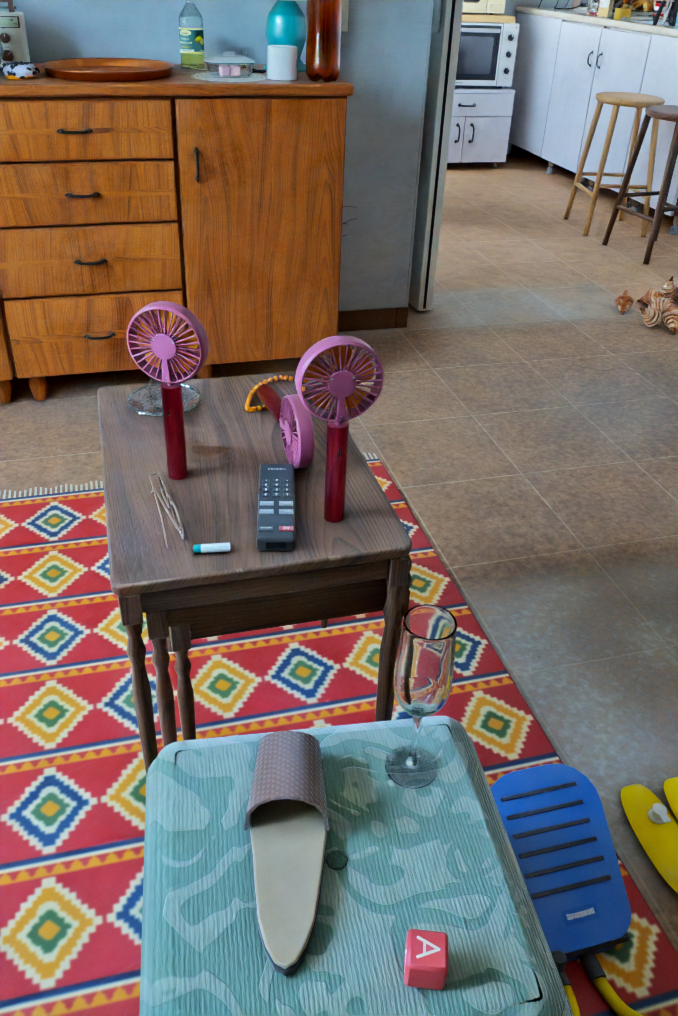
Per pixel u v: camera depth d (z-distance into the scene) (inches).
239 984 28.56
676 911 46.54
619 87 171.91
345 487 40.42
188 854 32.70
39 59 89.24
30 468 83.21
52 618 64.64
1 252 83.34
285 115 83.37
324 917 30.76
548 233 162.30
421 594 68.76
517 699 59.38
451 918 30.85
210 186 85.21
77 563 70.47
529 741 56.21
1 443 87.11
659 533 77.77
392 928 30.49
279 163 85.76
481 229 162.76
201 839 33.22
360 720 57.23
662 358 112.58
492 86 204.36
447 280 136.20
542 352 112.65
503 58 196.04
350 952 29.67
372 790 35.48
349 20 95.13
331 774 36.08
